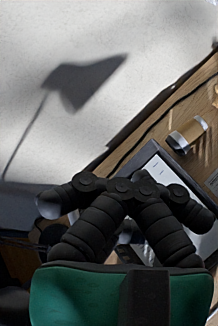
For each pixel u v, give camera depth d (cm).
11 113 45.0
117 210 12.0
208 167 55.4
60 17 35.3
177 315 7.3
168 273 6.9
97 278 8.4
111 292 7.9
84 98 53.2
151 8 42.5
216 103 56.7
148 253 56.0
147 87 61.7
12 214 69.3
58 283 8.1
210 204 52.2
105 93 55.5
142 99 64.2
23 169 58.5
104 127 64.3
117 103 60.2
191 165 57.8
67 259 9.4
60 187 12.7
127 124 68.7
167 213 12.1
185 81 68.4
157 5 42.4
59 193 12.3
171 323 6.9
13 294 29.8
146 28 46.6
